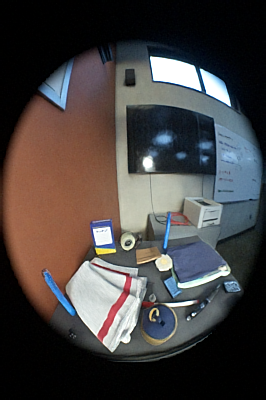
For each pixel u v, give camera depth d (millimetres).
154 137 961
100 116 548
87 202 445
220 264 172
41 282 126
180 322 100
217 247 1306
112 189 949
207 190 1152
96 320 104
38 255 141
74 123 287
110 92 706
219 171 1053
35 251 135
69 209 300
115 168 1089
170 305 135
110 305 127
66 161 275
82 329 88
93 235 287
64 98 182
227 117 812
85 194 426
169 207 1242
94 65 297
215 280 152
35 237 143
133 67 761
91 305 125
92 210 498
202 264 206
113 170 994
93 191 517
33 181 145
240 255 884
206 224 747
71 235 299
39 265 137
